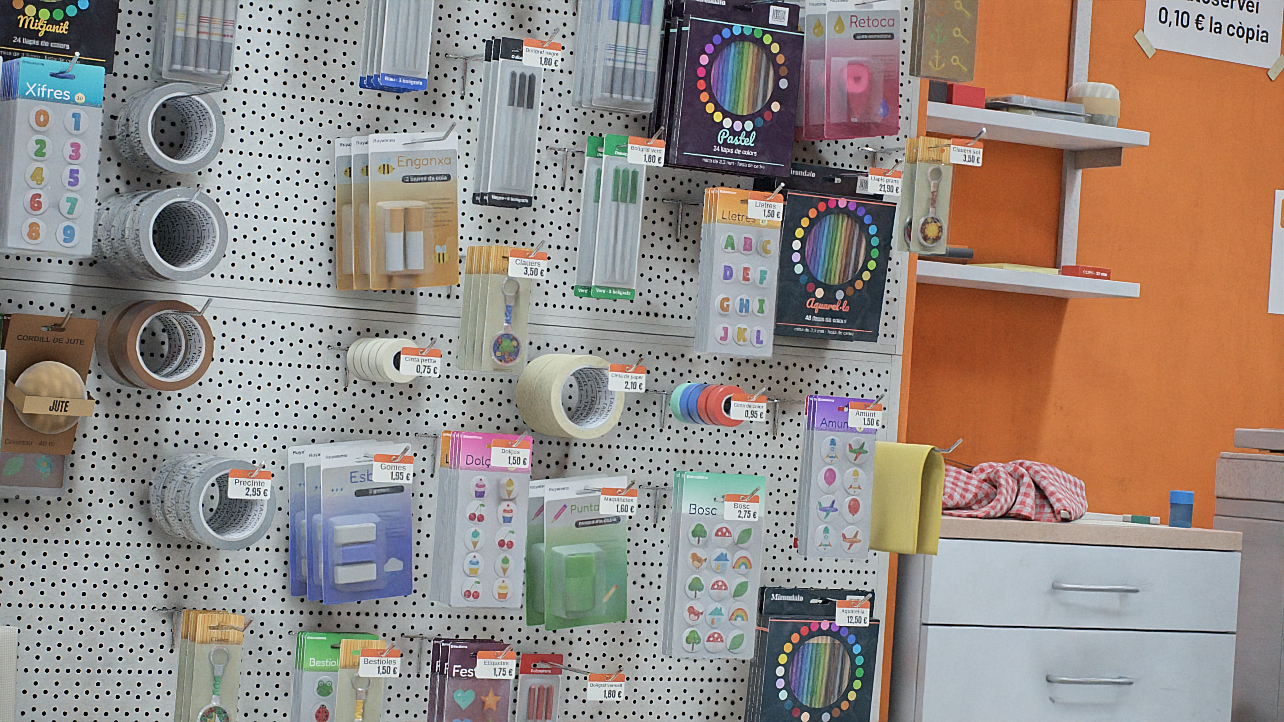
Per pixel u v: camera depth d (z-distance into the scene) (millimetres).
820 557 3715
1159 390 4551
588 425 3427
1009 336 4398
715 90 3466
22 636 3177
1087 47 4449
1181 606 4000
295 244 3335
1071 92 4337
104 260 3159
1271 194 4665
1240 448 4639
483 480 3267
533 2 3489
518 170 3308
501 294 3284
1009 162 4393
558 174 3510
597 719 3550
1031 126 4189
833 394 3721
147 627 3250
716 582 3434
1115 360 4505
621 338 3559
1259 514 4373
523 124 3307
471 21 3447
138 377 3105
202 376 3279
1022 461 3980
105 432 3222
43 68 2972
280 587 3332
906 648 3817
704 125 3461
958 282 4215
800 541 3520
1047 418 4438
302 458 3309
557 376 3380
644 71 3384
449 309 3438
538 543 3427
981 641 3824
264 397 3318
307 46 3339
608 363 3415
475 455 3263
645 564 3582
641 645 3580
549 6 3500
